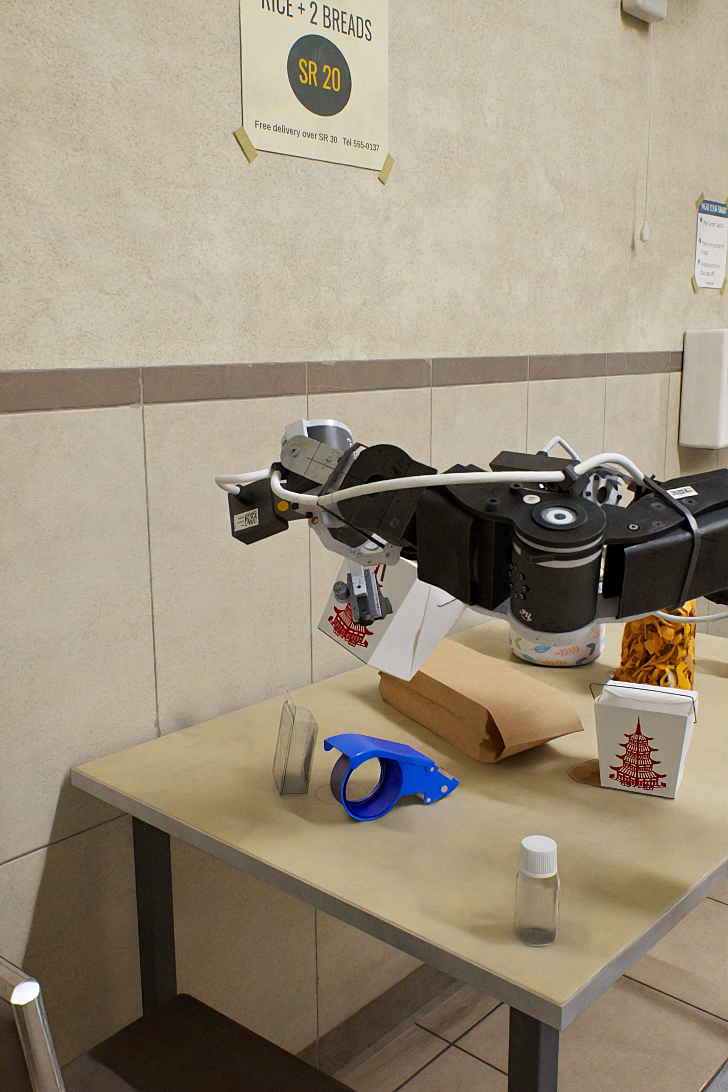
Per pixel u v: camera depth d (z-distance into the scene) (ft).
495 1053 6.212
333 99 4.994
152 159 4.290
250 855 3.594
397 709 4.968
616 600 2.289
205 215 4.527
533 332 6.542
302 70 4.824
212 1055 3.953
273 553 5.098
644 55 7.115
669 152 7.554
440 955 3.050
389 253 5.445
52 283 4.025
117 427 4.331
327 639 5.473
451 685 4.539
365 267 5.323
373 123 5.219
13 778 4.178
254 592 5.037
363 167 5.218
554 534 2.093
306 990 5.717
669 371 8.002
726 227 8.405
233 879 5.183
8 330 3.915
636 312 7.496
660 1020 6.505
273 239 4.836
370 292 5.375
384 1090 5.911
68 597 4.261
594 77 6.686
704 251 8.166
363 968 6.077
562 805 3.956
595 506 2.175
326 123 4.980
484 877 3.433
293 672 5.313
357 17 5.042
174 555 4.642
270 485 2.737
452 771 4.269
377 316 5.439
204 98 4.444
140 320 4.348
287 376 5.015
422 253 5.643
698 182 7.955
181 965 4.995
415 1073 6.046
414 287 5.630
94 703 4.424
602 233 7.006
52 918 4.406
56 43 3.909
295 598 5.254
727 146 8.247
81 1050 4.612
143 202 4.284
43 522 4.130
